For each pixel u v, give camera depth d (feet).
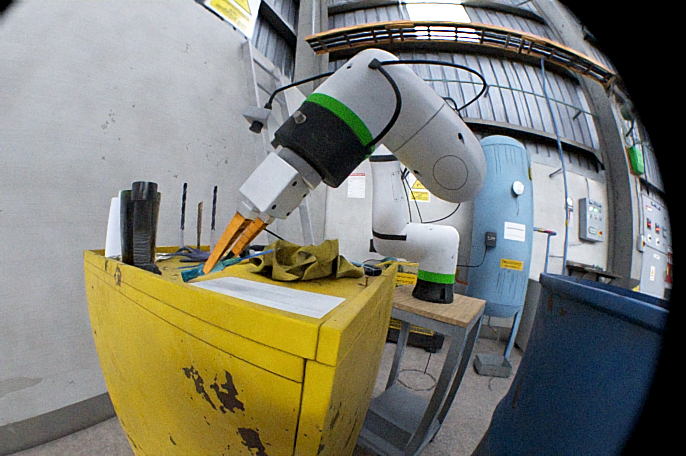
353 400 0.703
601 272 2.461
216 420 0.569
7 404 0.995
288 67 7.826
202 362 0.557
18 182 1.234
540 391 0.494
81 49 1.209
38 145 1.331
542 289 0.746
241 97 4.090
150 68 2.253
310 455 0.410
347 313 0.444
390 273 1.117
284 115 4.717
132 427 1.263
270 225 3.614
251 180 0.735
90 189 2.126
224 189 4.256
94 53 1.407
